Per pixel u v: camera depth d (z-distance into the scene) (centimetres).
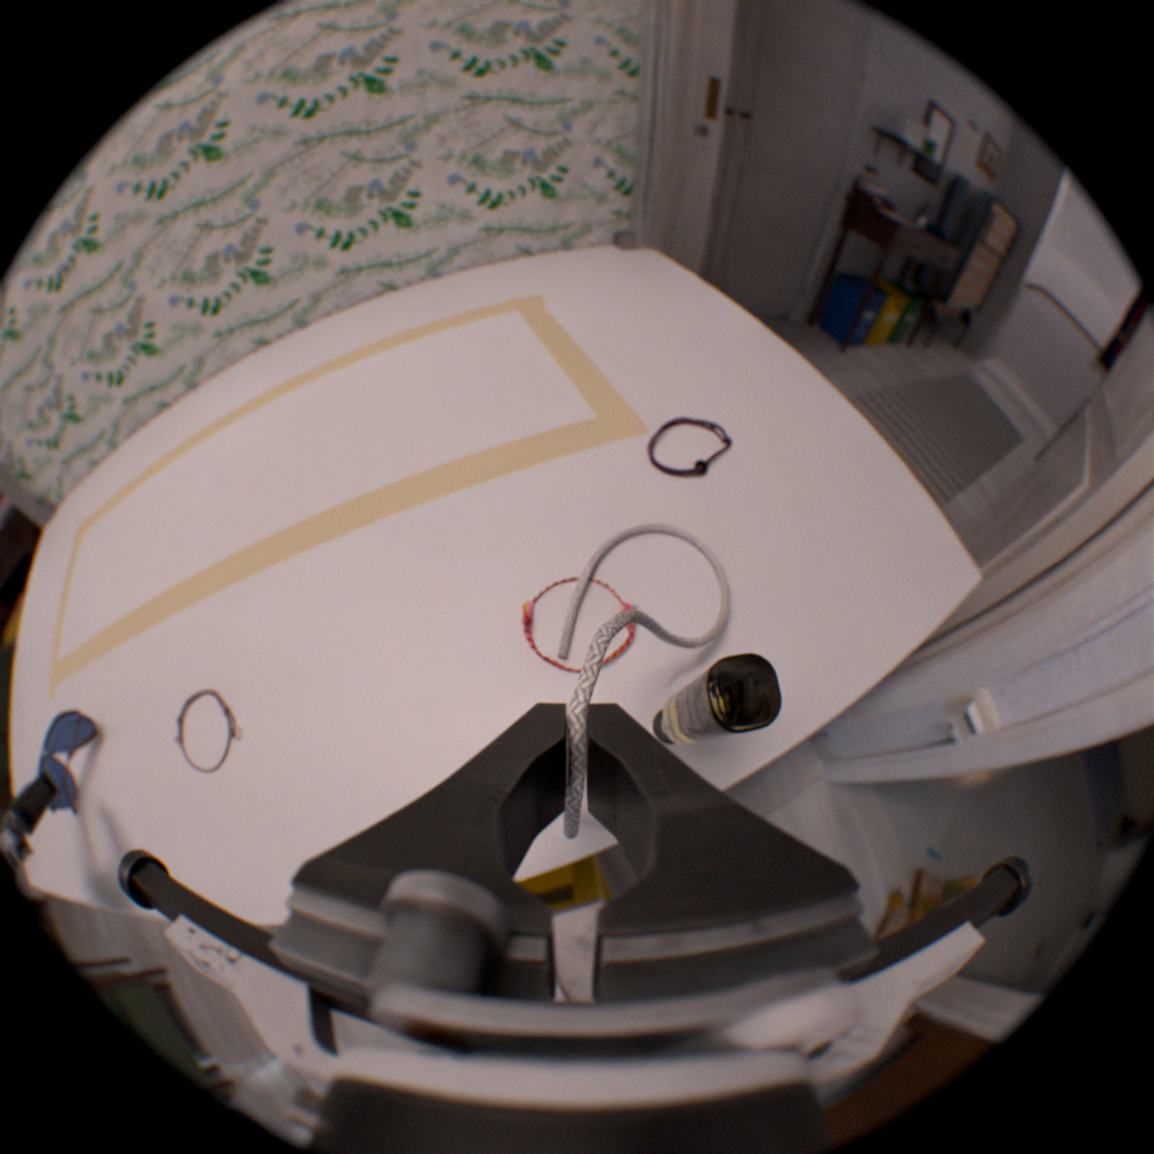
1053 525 27.8
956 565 26.5
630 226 51.4
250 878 16.3
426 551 27.4
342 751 21.1
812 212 111.6
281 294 39.2
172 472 33.3
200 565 27.2
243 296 35.9
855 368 155.4
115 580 26.6
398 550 27.5
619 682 23.3
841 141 76.5
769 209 108.7
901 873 63.8
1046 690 25.3
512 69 23.4
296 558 27.3
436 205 39.0
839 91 53.1
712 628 22.8
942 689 42.9
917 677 48.0
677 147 46.2
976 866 58.2
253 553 27.6
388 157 29.9
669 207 58.4
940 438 135.2
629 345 38.6
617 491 29.6
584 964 30.8
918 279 149.9
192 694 22.0
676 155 47.8
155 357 33.2
